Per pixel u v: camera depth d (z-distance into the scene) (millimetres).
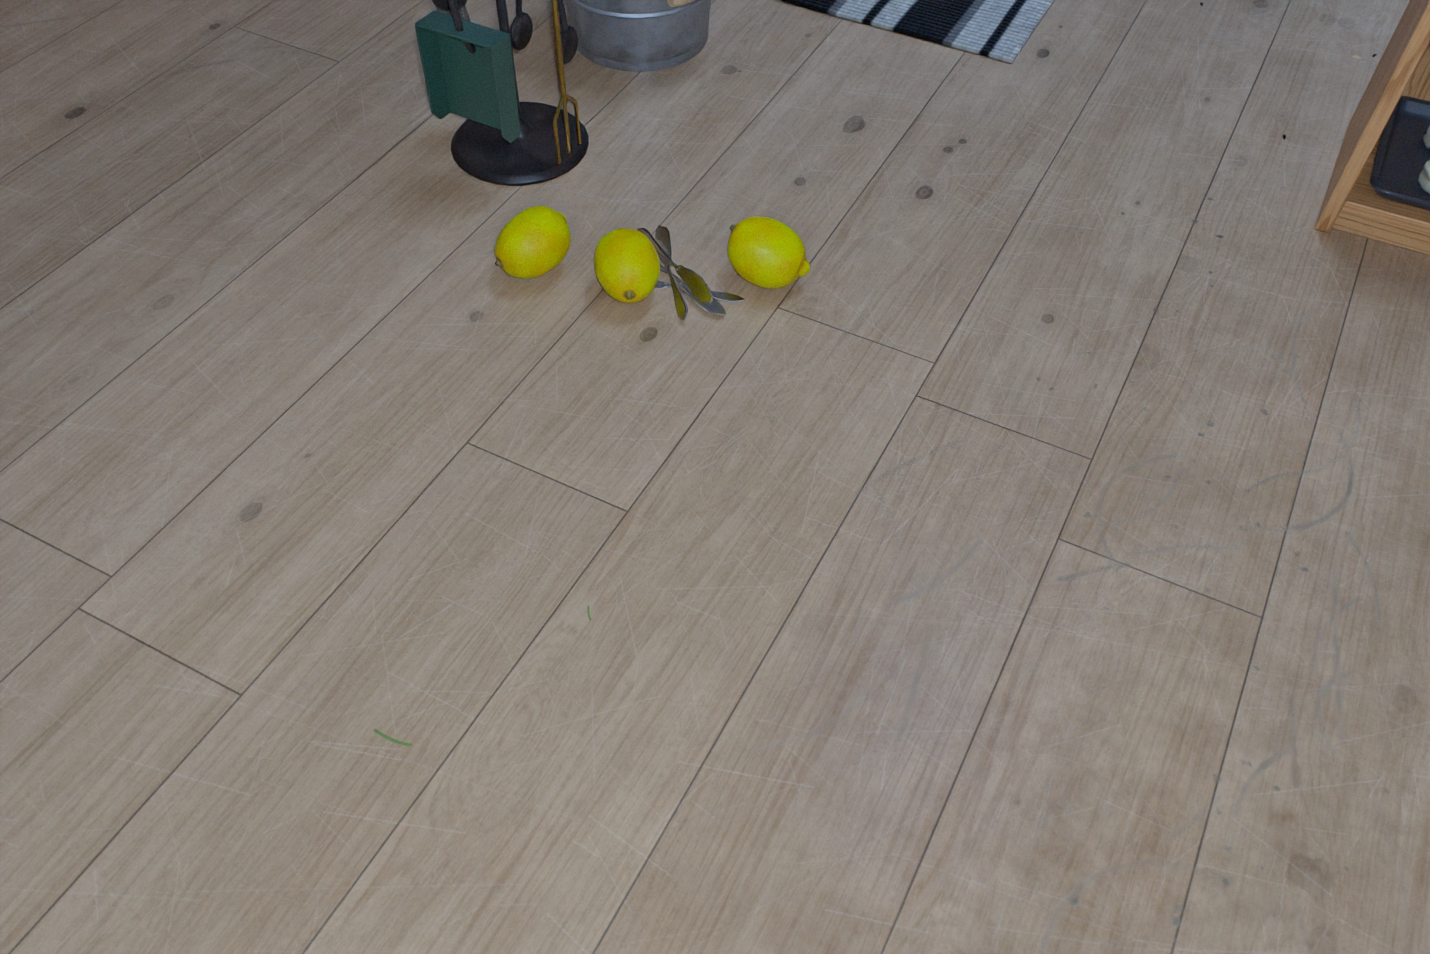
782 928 893
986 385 1262
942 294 1355
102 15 1724
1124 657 1048
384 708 1009
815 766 978
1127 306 1344
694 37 1648
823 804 956
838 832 941
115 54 1659
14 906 900
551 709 1009
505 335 1305
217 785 963
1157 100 1610
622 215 1442
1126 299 1351
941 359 1287
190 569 1100
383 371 1267
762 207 1455
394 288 1353
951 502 1159
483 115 1431
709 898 907
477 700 1014
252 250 1393
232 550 1114
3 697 1013
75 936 886
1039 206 1460
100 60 1648
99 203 1446
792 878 917
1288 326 1324
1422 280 1376
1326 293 1360
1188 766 981
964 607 1080
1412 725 1008
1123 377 1271
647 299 1345
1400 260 1398
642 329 1313
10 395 1239
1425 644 1060
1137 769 979
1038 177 1498
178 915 896
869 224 1435
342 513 1143
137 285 1351
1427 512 1156
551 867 921
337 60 1657
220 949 880
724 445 1204
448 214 1440
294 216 1434
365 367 1271
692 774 972
